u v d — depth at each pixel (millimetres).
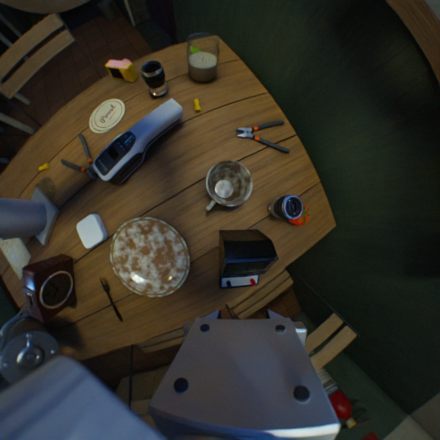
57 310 202
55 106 780
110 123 249
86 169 247
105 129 249
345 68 137
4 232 134
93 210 264
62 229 255
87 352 281
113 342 289
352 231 336
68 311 268
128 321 291
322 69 173
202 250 298
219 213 296
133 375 969
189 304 304
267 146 298
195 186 287
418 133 98
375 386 328
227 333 67
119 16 718
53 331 263
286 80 260
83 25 658
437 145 79
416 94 73
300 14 115
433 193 108
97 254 272
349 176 272
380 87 111
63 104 794
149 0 551
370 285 321
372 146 183
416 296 169
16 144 736
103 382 1043
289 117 339
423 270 150
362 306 381
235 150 290
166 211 284
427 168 105
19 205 165
